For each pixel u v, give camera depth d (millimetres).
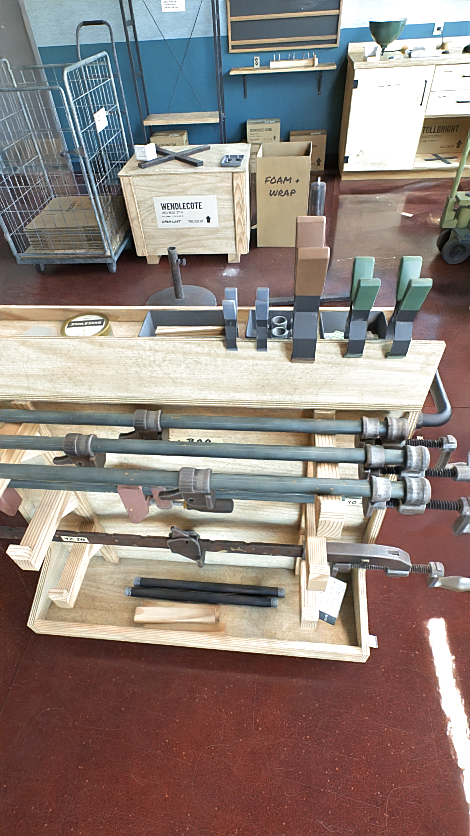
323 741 1121
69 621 1230
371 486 649
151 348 710
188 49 3939
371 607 1351
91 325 891
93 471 696
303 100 4135
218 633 1169
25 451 831
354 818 1016
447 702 1167
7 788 1088
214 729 1152
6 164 5002
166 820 1031
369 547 1012
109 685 1237
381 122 3702
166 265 3072
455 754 1089
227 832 1011
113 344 711
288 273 2896
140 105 4020
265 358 703
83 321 903
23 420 804
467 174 4003
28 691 1237
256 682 1223
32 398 829
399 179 4068
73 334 871
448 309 2494
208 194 2723
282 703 1185
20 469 708
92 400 817
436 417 812
